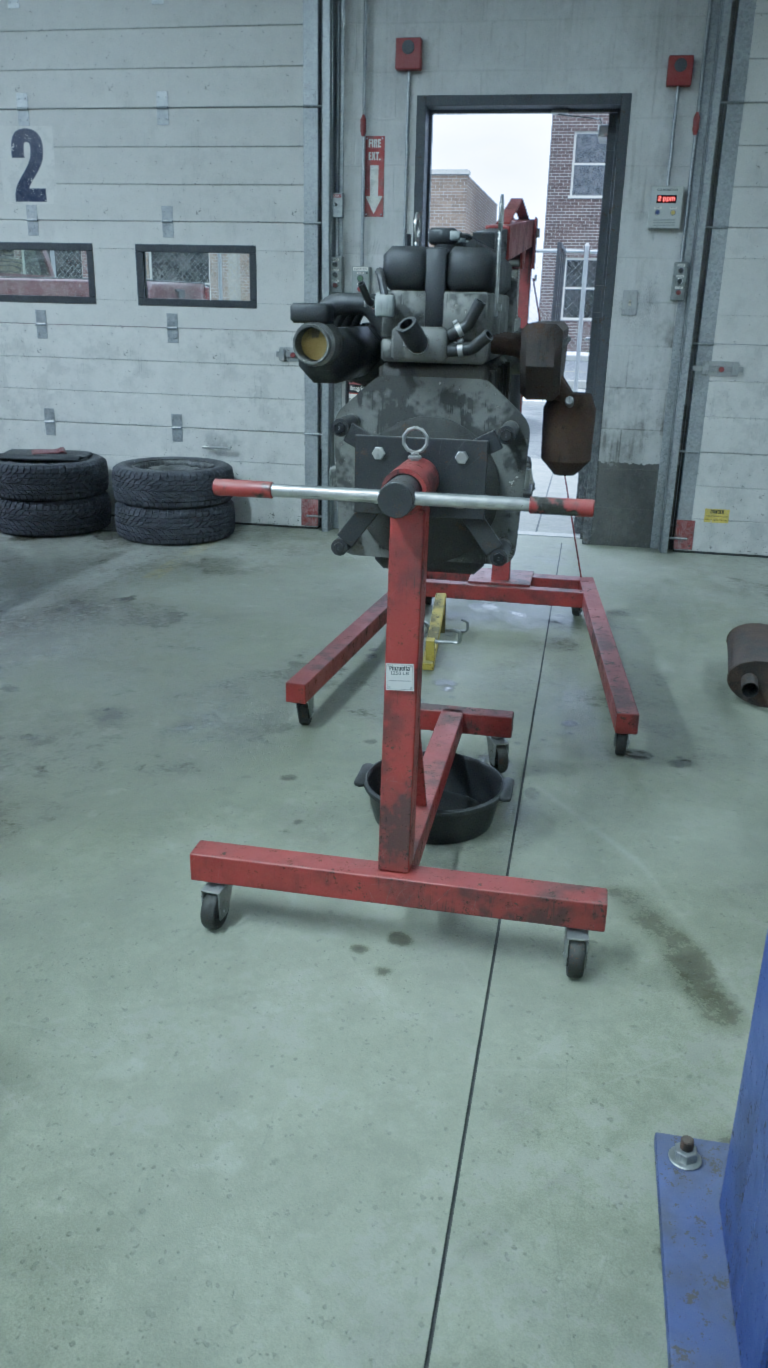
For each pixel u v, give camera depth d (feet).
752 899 7.221
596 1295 4.299
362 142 16.391
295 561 16.258
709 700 10.885
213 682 11.054
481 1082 5.461
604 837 8.018
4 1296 4.233
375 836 7.949
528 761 9.323
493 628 13.132
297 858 6.573
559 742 9.745
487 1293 4.296
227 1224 4.587
